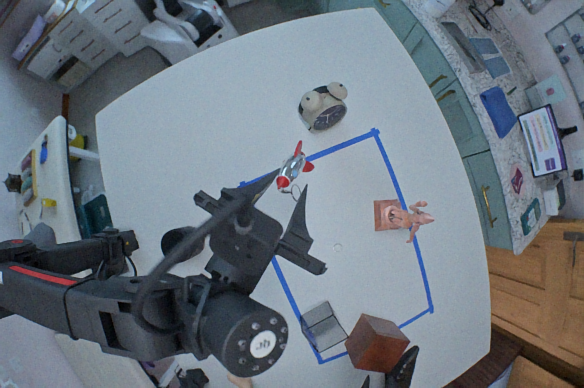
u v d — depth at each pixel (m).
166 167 0.524
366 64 0.541
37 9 0.532
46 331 0.641
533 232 0.514
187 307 0.156
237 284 0.204
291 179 0.276
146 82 0.538
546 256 0.578
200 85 0.536
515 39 0.501
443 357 0.490
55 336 0.672
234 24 1.480
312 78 0.537
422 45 0.672
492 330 1.273
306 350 0.497
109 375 0.665
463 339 0.493
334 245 0.511
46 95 1.128
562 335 0.358
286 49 0.542
